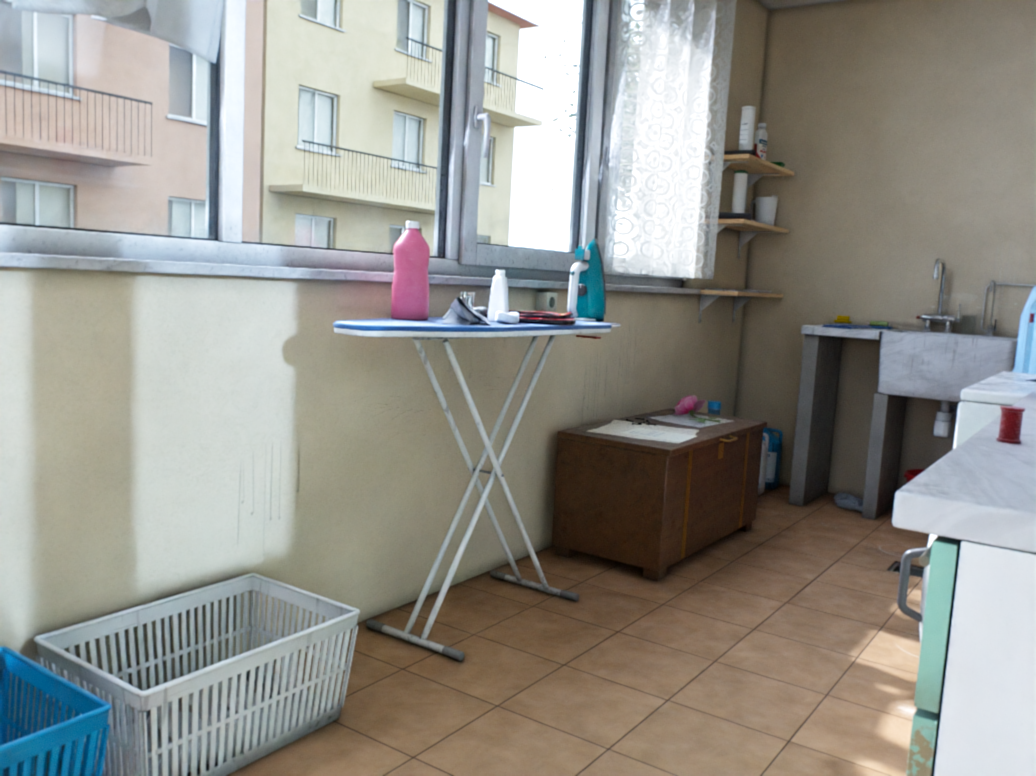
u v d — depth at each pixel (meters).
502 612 2.713
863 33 4.365
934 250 4.250
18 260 1.652
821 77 4.492
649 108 3.547
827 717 2.151
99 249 1.866
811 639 2.632
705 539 3.366
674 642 2.555
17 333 1.700
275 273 2.144
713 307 4.459
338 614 2.027
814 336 4.184
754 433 3.682
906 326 4.343
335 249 2.435
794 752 1.978
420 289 2.366
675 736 2.021
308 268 2.338
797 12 4.538
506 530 3.154
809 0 4.432
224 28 2.059
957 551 0.673
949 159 4.187
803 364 4.222
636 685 2.267
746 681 2.325
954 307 4.217
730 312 4.652
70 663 1.697
